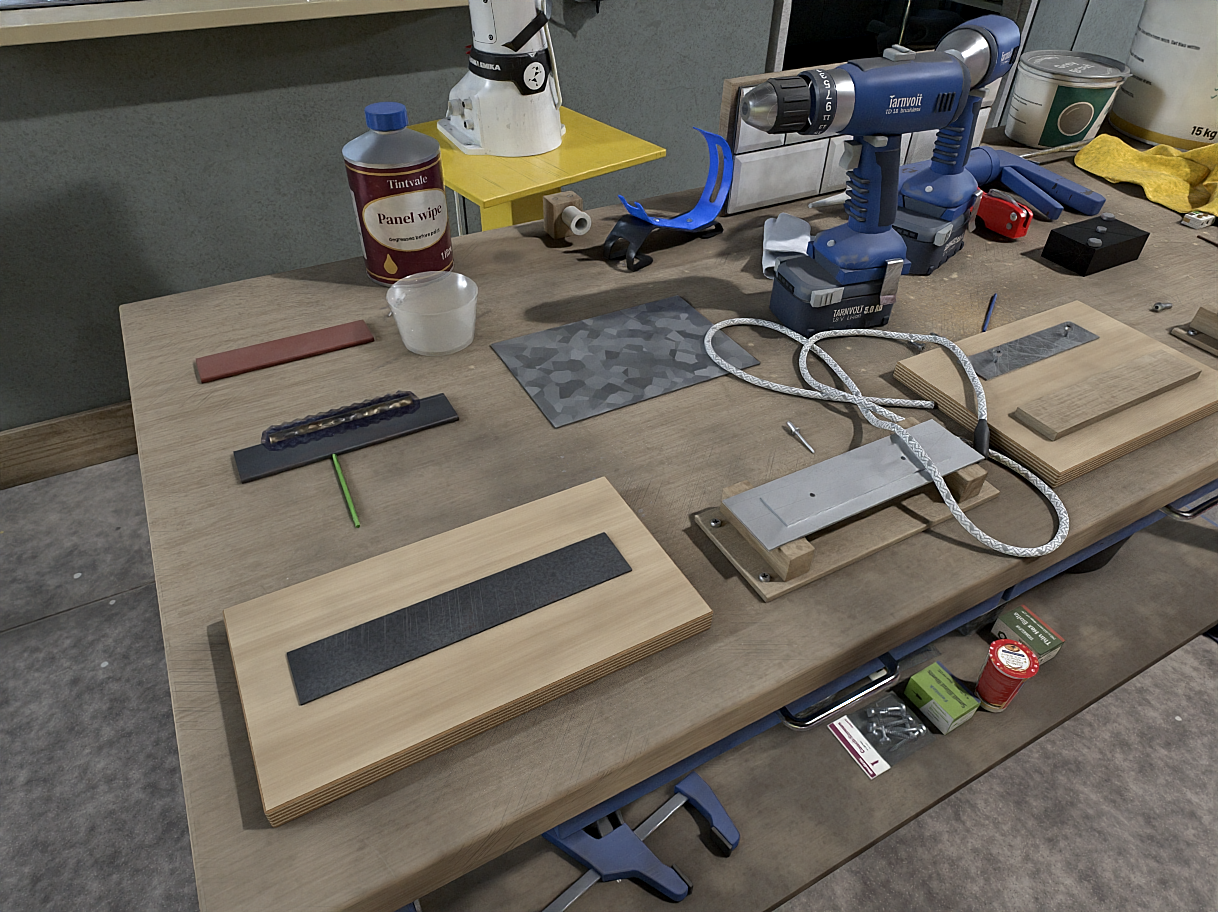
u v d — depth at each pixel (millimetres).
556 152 1219
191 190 1749
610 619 504
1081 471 640
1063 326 792
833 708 624
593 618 505
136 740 1417
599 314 834
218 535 579
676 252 949
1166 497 658
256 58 1665
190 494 612
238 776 439
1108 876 1266
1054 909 1227
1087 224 950
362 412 681
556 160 1193
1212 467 672
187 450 652
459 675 471
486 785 437
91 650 1562
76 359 1836
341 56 1740
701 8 2084
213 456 647
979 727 1222
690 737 473
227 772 441
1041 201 1042
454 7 1793
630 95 2129
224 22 1487
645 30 2044
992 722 1229
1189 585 1452
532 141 1197
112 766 1379
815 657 506
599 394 720
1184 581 1459
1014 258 952
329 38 1709
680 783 1119
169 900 1215
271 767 425
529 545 553
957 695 1213
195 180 1742
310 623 498
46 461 1920
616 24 1998
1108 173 1150
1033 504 620
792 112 657
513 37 1109
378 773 434
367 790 434
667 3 2031
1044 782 1385
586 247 955
